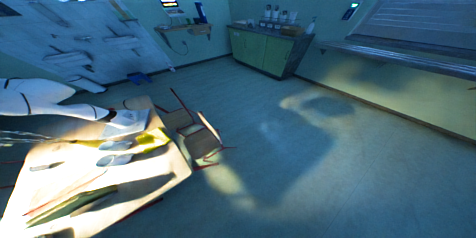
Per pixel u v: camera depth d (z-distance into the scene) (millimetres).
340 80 1628
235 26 1833
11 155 1167
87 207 396
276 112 1523
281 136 1266
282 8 1491
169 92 1881
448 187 914
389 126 1334
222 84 2021
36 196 445
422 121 1309
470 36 849
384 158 1081
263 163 1068
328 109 1545
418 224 773
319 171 1012
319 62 1654
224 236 750
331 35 1334
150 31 1762
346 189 917
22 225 390
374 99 1497
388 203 852
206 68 2473
